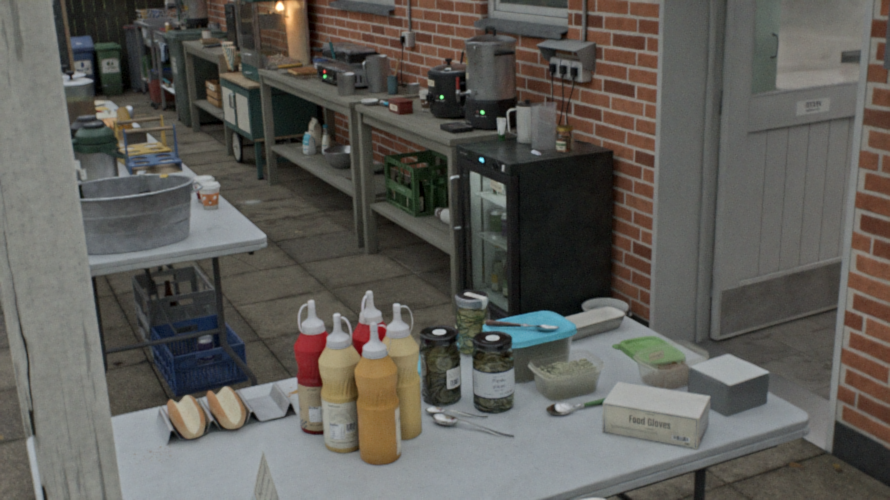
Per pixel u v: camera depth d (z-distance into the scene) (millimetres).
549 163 4189
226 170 8093
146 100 11859
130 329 4805
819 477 3333
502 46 4636
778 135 4317
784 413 2169
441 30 5730
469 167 4451
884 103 3053
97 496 1319
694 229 4275
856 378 3325
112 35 12570
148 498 1914
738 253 4360
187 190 3540
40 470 1279
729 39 4059
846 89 4433
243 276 5514
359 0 6916
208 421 2151
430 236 5081
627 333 2625
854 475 3339
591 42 4387
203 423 2123
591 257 4408
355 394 2035
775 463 3429
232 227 3714
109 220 3387
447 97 5005
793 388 3966
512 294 4278
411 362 2060
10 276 1202
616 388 2150
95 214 3372
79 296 1243
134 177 3677
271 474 1986
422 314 4878
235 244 3535
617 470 1961
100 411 1292
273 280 5434
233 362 4155
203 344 4330
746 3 4031
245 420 2188
